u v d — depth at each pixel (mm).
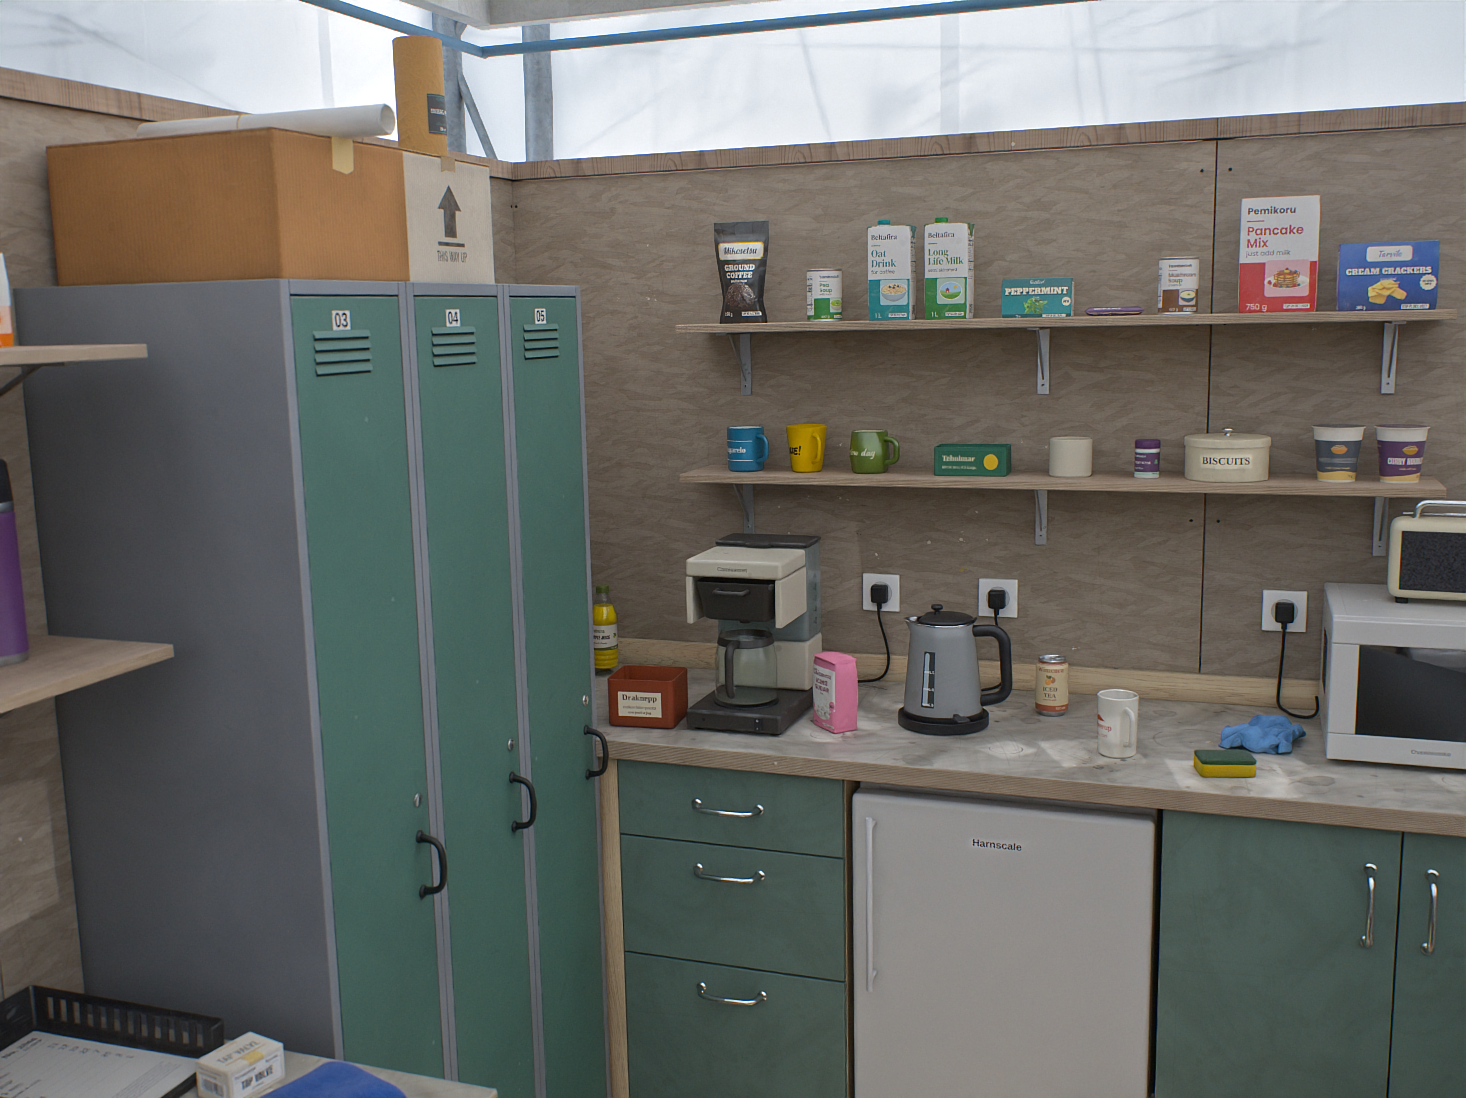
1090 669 3060
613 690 2900
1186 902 2510
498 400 2421
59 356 1732
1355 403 2819
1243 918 2481
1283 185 2800
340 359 1993
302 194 1959
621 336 3328
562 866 2715
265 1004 2074
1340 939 2431
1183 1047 2554
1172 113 3215
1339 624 2521
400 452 2147
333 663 2008
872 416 3155
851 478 2986
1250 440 2737
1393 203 2740
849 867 2763
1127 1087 2608
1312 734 2757
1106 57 3243
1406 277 2634
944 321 2867
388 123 2038
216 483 1954
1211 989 2520
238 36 3044
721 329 3030
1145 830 2521
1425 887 2371
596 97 3675
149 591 2024
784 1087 2843
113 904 2144
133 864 2118
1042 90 3302
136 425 1985
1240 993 2504
